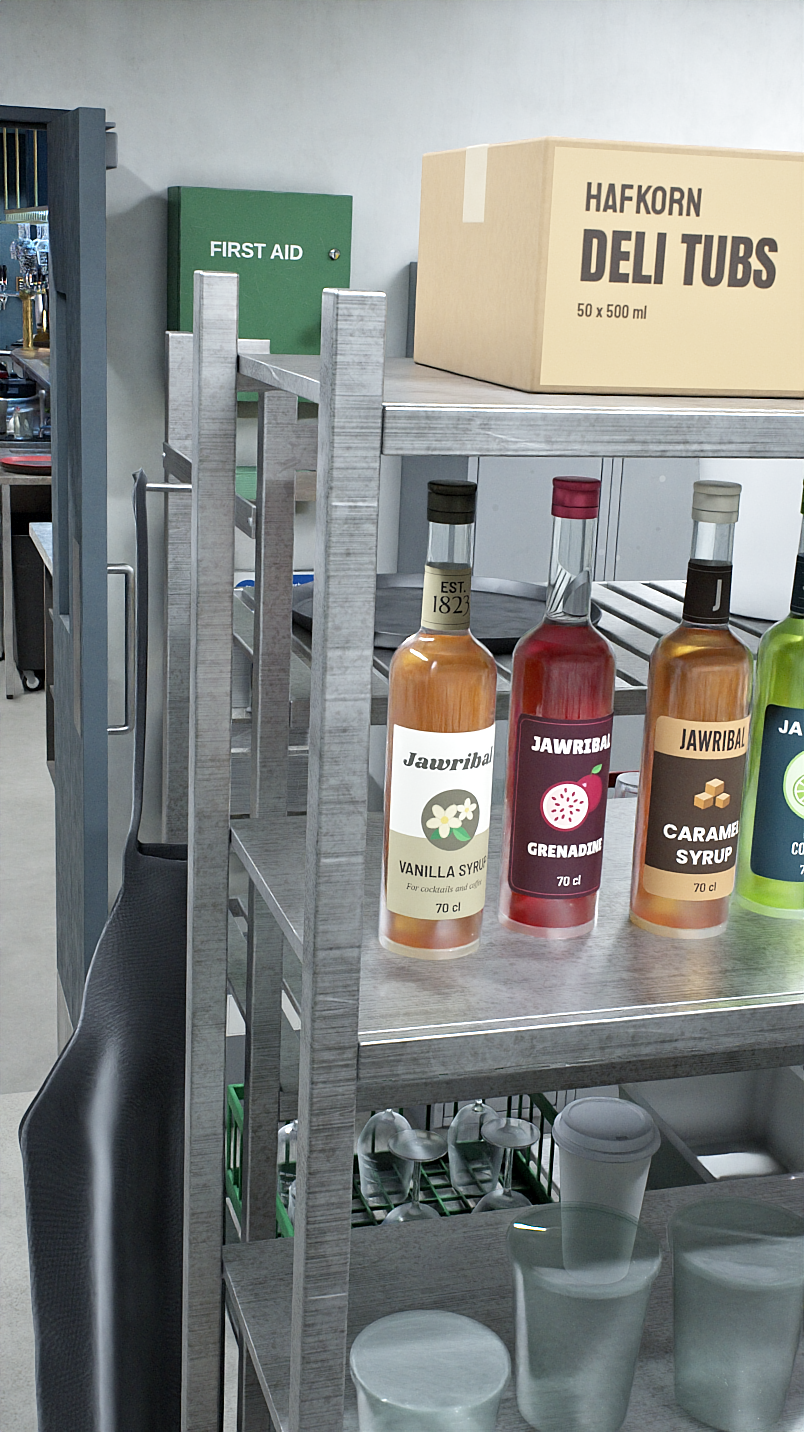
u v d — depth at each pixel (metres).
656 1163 2.260
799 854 1.247
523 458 3.271
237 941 2.044
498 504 3.281
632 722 3.490
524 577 3.336
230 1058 3.612
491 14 3.466
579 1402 1.344
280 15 3.348
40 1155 1.941
